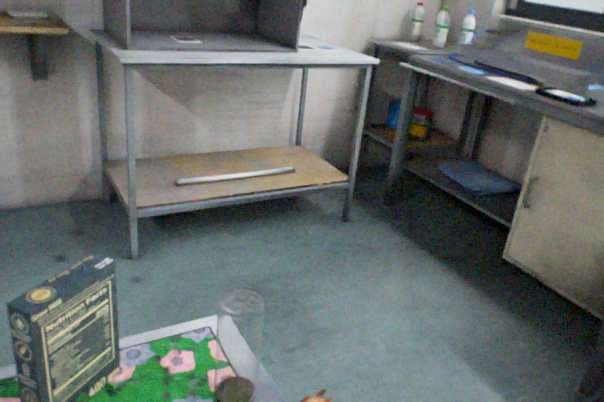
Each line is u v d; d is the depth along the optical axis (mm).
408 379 1691
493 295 2192
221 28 2487
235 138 2850
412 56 2560
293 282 2120
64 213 2428
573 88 2066
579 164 1931
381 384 1658
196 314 1871
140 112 2536
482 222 2831
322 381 1642
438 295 2148
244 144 2892
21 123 2295
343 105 3123
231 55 2056
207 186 2333
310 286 2107
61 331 639
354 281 2174
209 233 2405
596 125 1825
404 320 1971
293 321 1895
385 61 3149
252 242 2374
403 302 2076
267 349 1747
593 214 1907
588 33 2437
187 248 2267
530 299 2195
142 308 1869
